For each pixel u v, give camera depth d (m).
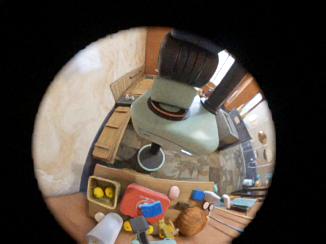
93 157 0.710
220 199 0.255
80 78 0.243
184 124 0.137
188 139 0.129
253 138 1.281
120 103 0.953
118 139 0.834
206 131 0.141
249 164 1.332
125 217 0.303
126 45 0.368
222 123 1.101
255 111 0.985
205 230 0.251
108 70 0.476
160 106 0.148
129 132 1.353
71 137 0.389
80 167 0.530
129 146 1.254
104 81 0.530
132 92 1.055
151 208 0.265
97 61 0.267
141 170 1.136
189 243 0.169
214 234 0.174
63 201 0.196
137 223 0.065
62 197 0.221
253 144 1.281
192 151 0.146
